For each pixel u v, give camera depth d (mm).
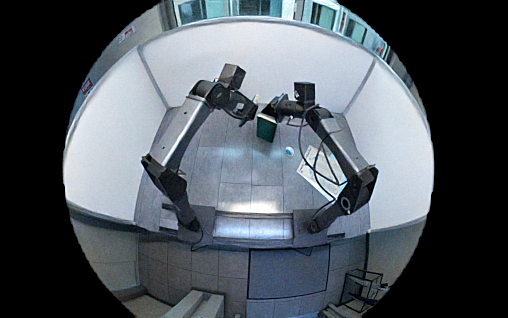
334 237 588
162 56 575
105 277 471
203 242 591
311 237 592
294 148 829
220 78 336
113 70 349
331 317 647
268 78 783
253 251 1235
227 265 1182
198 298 866
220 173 770
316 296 977
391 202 471
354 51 457
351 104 836
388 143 514
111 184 493
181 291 1019
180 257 1194
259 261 1192
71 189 201
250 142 847
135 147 689
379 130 582
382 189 561
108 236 769
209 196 719
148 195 715
